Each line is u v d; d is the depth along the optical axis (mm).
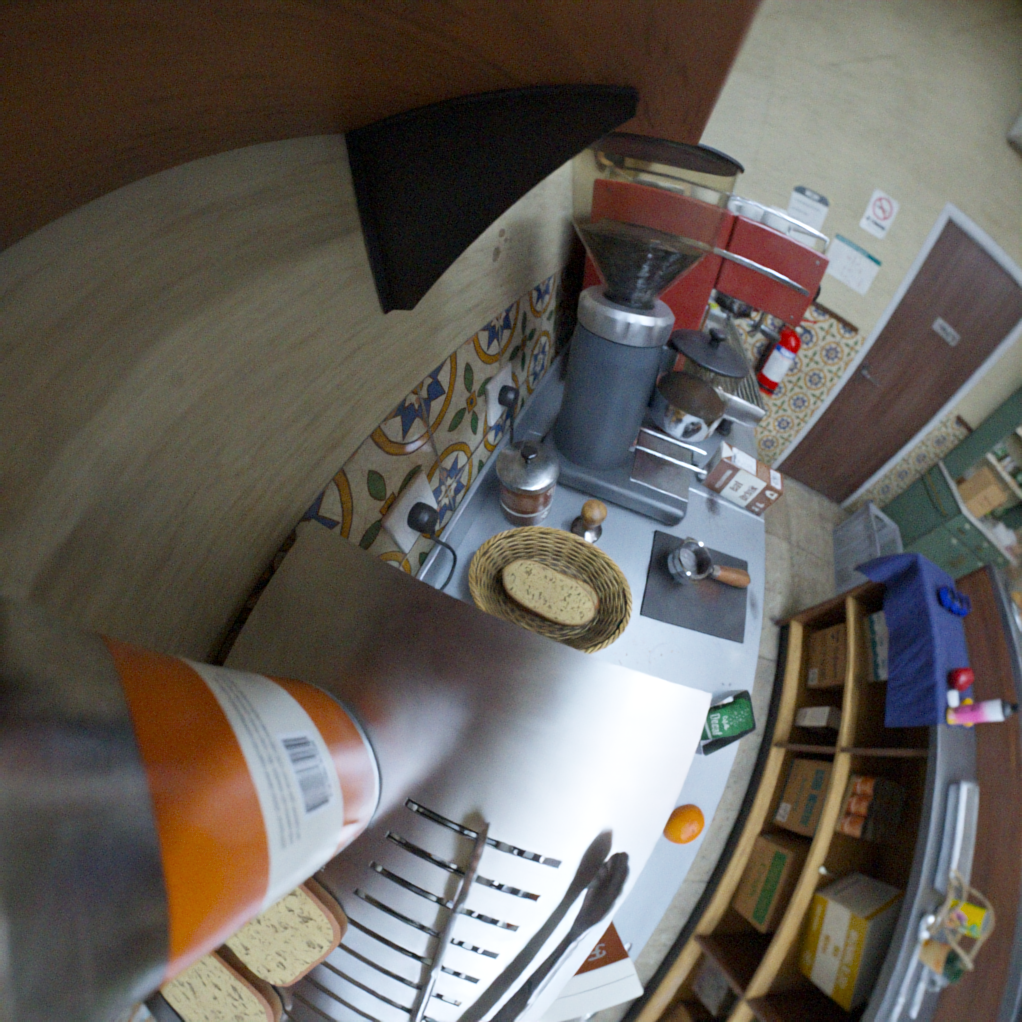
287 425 175
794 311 336
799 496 1642
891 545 1046
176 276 63
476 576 441
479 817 99
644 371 373
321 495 231
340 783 78
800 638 1040
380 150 96
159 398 84
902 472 1020
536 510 495
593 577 474
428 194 122
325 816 61
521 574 438
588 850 87
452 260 161
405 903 67
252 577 180
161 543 104
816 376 1110
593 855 85
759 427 1598
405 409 298
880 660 540
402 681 137
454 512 486
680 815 261
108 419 60
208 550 138
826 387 1109
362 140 90
